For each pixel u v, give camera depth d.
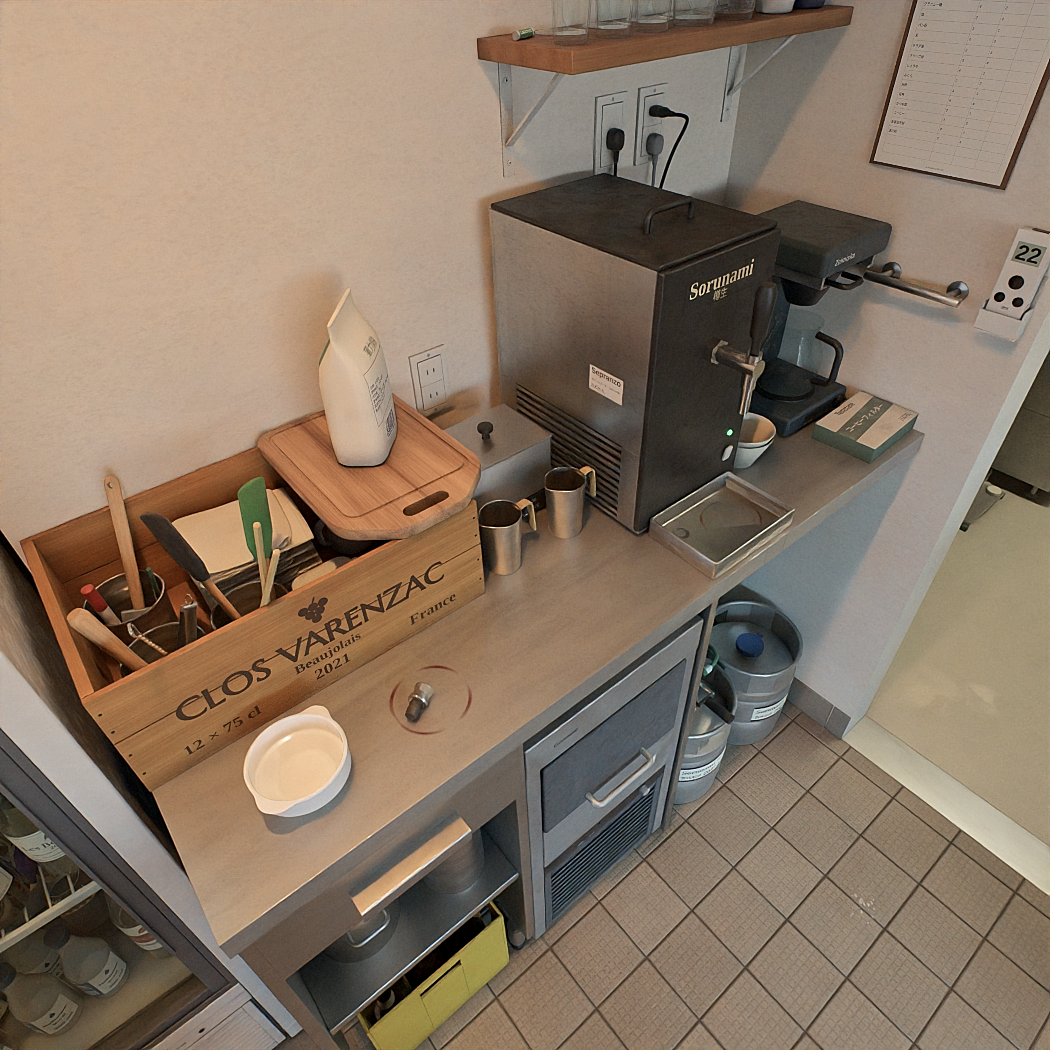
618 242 0.920
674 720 1.366
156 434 0.959
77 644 0.795
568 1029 1.435
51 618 0.807
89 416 0.893
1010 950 1.521
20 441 0.857
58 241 0.781
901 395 1.355
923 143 1.130
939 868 1.653
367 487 0.943
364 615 0.917
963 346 1.228
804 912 1.589
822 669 1.856
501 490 1.111
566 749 1.113
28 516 0.907
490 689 0.931
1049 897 1.599
